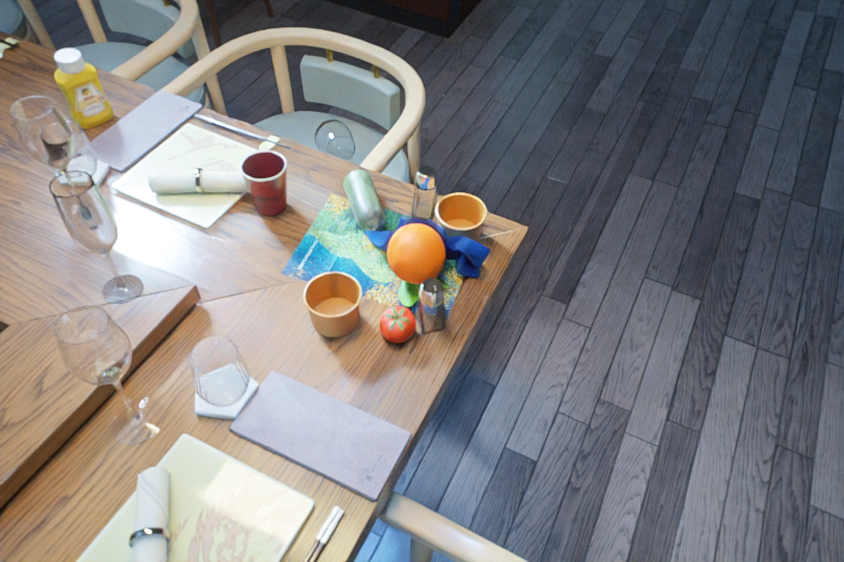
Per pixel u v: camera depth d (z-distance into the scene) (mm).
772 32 3164
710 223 2370
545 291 2150
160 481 885
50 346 1008
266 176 1255
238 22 3087
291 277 1164
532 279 2181
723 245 2305
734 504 1733
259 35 1796
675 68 2970
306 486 930
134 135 1377
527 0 3304
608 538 1665
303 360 1058
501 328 2051
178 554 859
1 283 1079
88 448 958
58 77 1309
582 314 2097
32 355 998
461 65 2943
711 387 1952
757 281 2207
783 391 1949
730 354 2022
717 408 1905
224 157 1337
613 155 2590
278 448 957
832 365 2012
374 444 965
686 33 3149
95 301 1062
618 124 2712
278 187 1200
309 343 1078
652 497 1734
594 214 2382
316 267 1179
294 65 2896
